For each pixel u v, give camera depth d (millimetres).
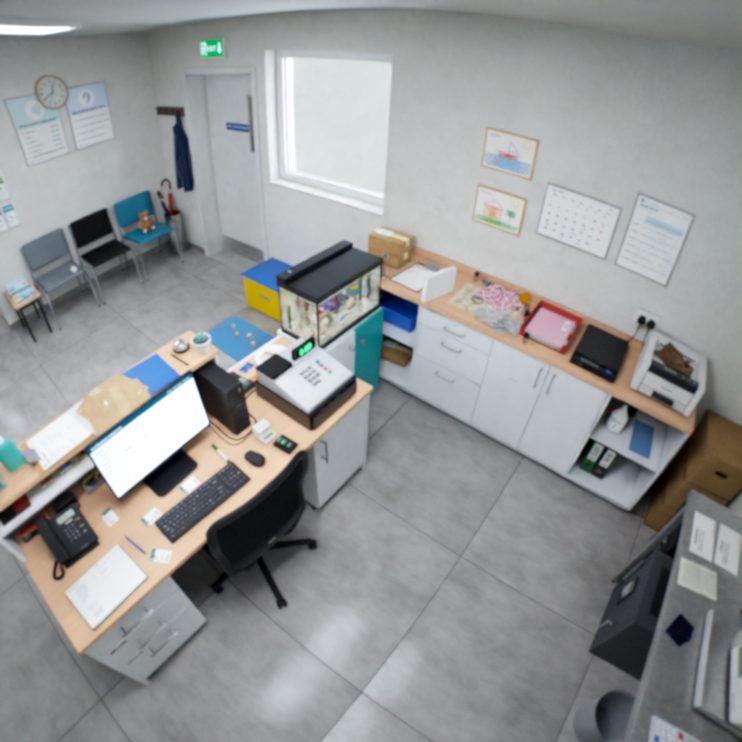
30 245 3527
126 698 1692
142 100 3838
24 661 1738
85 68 3202
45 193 3489
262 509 1658
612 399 2675
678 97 1602
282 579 2262
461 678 1896
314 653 1974
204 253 4899
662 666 1156
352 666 1935
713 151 1630
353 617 2128
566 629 2065
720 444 2045
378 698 1820
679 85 1572
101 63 3291
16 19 1541
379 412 3207
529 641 2028
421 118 2509
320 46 2586
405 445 2993
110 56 3321
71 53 3046
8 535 1449
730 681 1063
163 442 1752
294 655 1959
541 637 2041
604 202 2116
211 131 4020
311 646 2000
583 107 1910
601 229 2208
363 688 1855
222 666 1880
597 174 2068
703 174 1713
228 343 3706
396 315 3065
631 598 1846
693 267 1982
